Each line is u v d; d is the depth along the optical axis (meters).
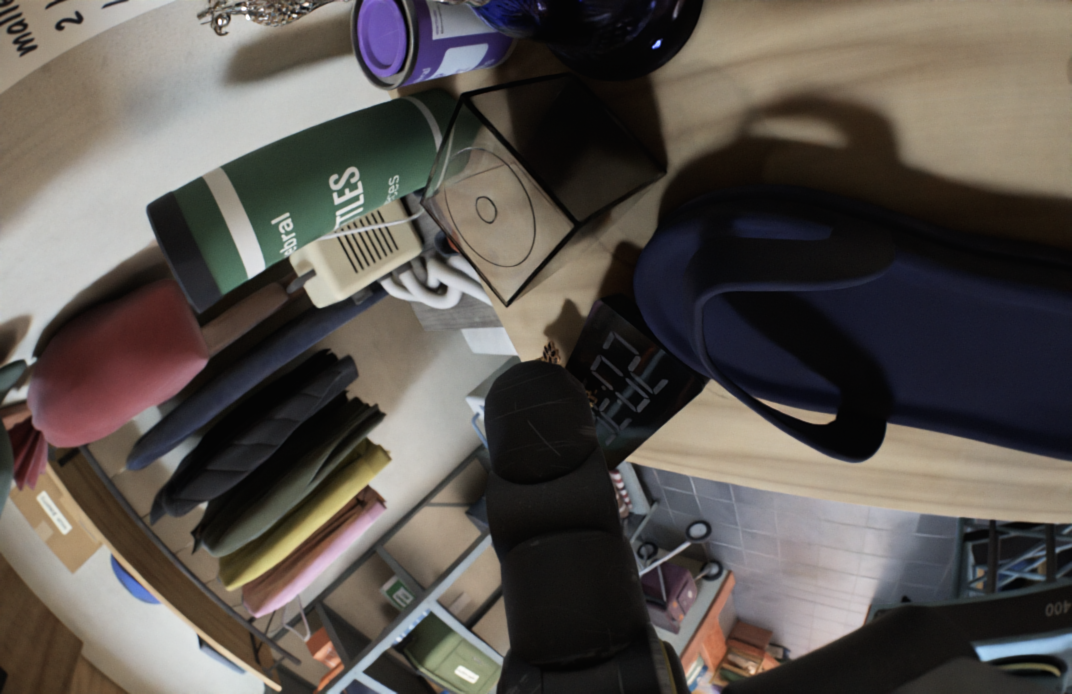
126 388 0.295
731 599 2.152
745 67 0.142
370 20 0.163
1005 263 0.093
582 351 0.280
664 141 0.189
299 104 0.281
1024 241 0.095
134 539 0.755
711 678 2.027
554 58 0.195
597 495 0.077
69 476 0.587
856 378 0.156
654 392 0.253
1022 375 0.097
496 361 1.941
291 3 0.064
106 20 0.066
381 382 1.558
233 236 0.168
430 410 1.706
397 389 1.605
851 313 0.143
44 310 0.207
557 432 0.084
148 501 0.911
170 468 0.984
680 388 0.233
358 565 1.444
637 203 0.221
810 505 1.362
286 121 0.297
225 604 0.856
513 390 0.088
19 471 0.214
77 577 0.649
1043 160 0.074
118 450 0.853
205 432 1.085
